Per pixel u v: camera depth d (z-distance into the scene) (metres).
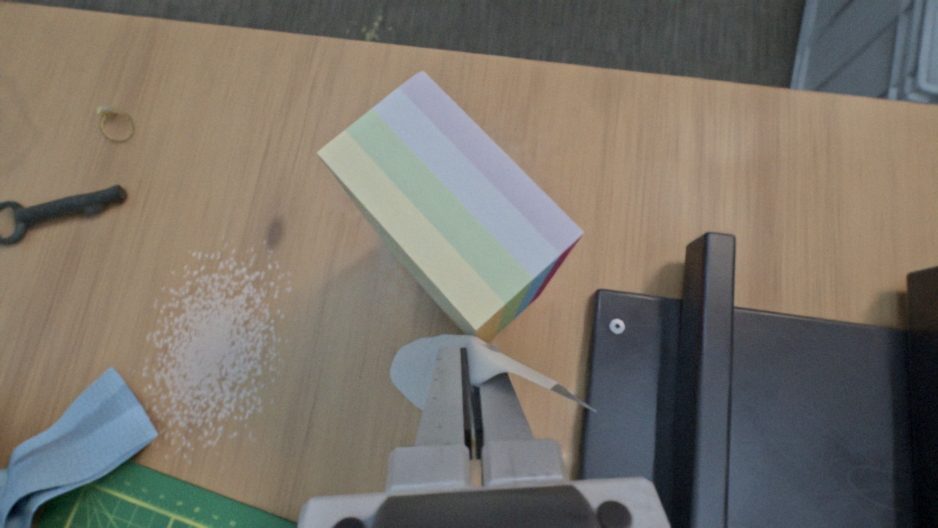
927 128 0.278
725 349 0.219
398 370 0.202
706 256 0.229
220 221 0.277
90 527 0.241
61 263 0.274
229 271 0.271
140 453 0.251
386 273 0.268
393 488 0.099
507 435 0.112
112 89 0.297
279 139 0.287
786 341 0.245
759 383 0.241
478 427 0.119
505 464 0.102
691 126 0.282
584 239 0.269
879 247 0.264
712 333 0.221
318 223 0.275
